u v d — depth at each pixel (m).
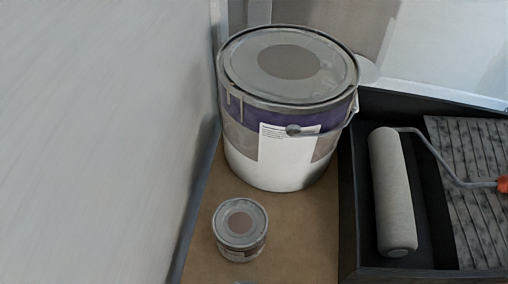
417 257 0.318
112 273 0.197
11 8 0.089
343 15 1.372
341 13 1.366
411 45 1.411
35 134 0.115
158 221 0.286
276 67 0.307
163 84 0.260
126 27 0.180
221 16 0.390
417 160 0.411
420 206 0.363
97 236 0.175
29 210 0.114
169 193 0.312
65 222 0.142
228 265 0.325
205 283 0.311
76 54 0.136
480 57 1.346
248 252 0.298
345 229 0.319
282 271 0.320
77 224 0.153
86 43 0.142
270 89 0.285
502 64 1.333
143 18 0.201
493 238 0.286
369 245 0.333
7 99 0.097
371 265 0.316
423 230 0.341
